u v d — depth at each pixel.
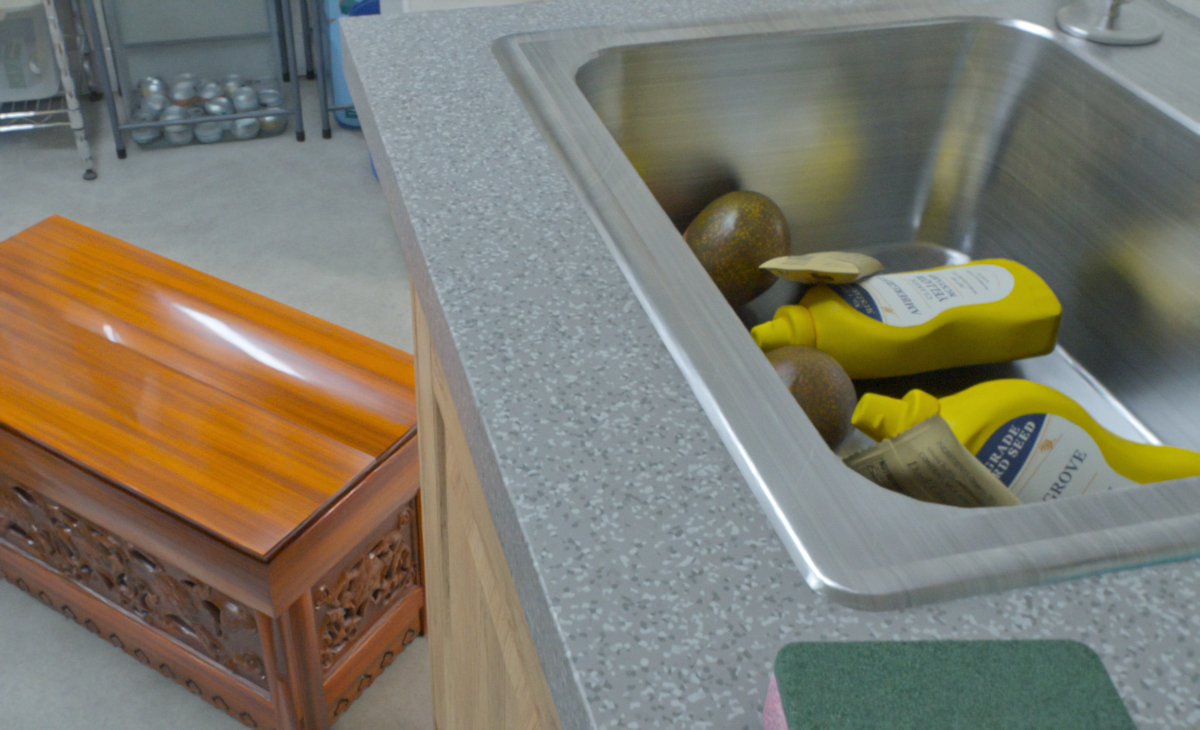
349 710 1.515
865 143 0.872
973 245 0.906
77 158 2.703
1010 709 0.336
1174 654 0.394
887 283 0.791
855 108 0.854
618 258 0.585
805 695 0.340
